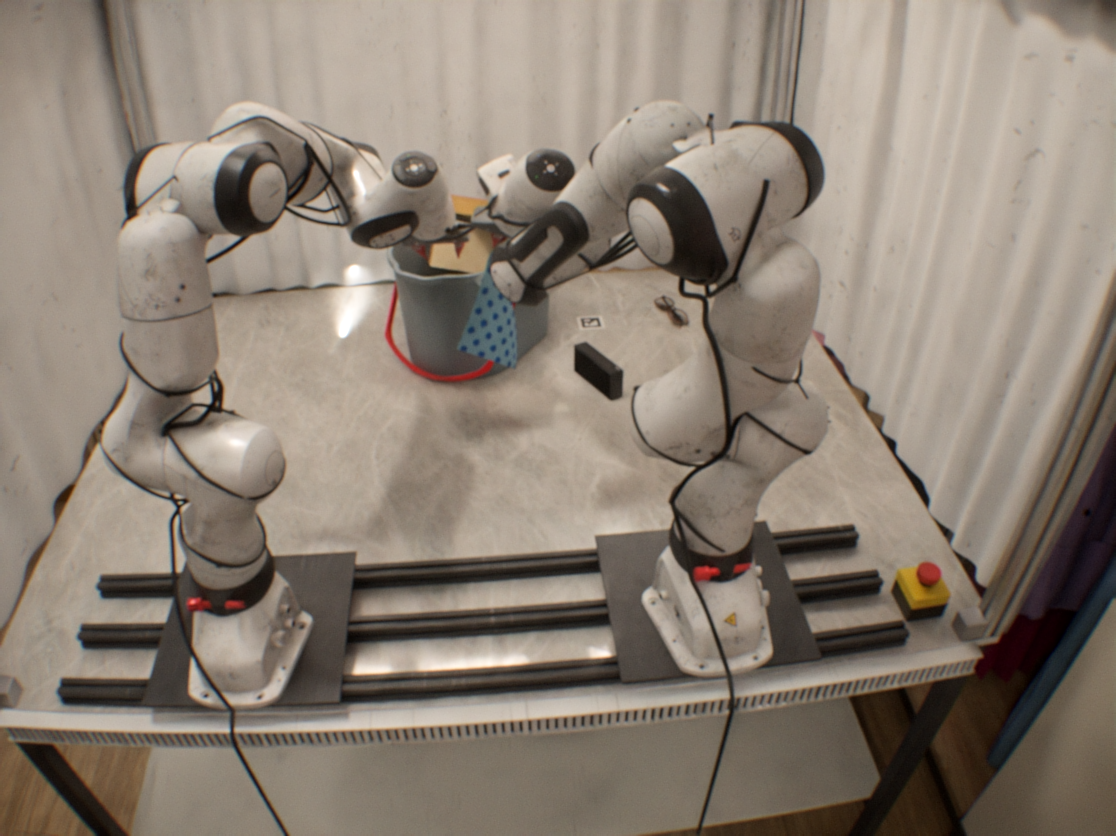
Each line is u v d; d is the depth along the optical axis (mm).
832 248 1799
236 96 1821
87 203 1581
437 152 1946
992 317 1208
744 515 1060
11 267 1279
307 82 1823
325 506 1433
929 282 1379
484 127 1942
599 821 1538
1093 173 916
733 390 884
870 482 1481
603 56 1864
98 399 1629
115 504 1426
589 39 1828
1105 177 894
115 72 1702
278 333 1933
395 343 1888
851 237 1693
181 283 840
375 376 1775
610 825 1530
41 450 1385
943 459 1390
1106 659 1170
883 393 1629
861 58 1536
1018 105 1051
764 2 1807
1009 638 1728
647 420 980
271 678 1074
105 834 1311
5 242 1259
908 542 1350
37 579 1261
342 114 1863
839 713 1732
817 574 1296
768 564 1268
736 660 1106
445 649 1180
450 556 1337
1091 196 923
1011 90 1068
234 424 931
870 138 1540
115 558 1312
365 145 1266
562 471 1514
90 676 1107
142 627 1156
